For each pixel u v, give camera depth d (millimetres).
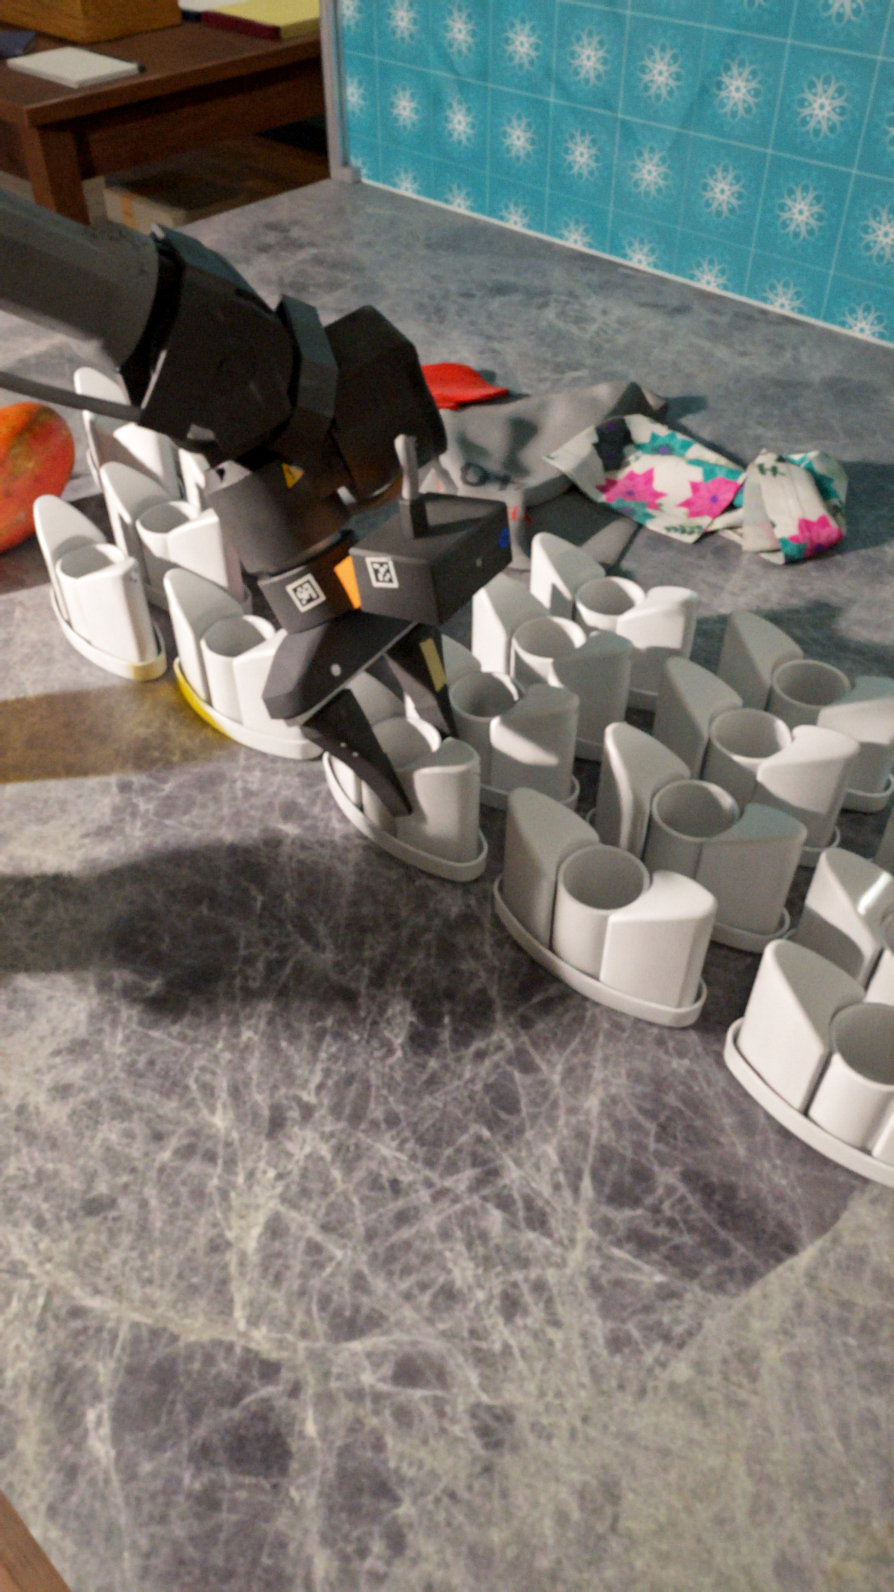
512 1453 435
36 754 713
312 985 588
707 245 1206
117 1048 562
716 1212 502
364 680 641
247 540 552
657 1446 436
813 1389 450
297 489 542
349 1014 576
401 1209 503
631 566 858
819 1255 488
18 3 2272
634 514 902
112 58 2070
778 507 871
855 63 1018
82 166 2067
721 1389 450
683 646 703
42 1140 527
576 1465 432
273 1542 414
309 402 508
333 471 547
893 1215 500
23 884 638
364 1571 408
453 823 609
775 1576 406
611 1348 461
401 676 632
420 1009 578
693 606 683
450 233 1357
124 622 733
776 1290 478
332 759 682
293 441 520
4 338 1151
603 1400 448
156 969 596
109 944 607
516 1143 525
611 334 1153
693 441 973
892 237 1073
